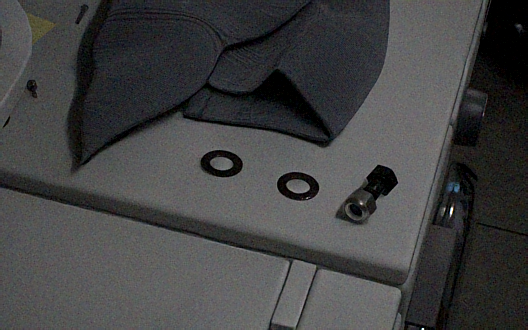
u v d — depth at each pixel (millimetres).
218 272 1156
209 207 1213
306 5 1385
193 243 1179
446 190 1615
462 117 1460
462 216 1589
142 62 1269
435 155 1295
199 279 1148
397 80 1373
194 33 1297
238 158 1261
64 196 1228
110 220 1190
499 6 3020
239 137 1286
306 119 1306
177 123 1292
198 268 1158
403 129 1317
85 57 1352
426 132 1317
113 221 1189
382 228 1214
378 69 1334
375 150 1291
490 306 2597
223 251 1175
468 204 1611
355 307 1142
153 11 1314
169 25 1302
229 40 1336
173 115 1300
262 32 1360
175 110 1306
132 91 1251
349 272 1201
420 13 1461
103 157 1248
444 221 1571
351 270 1197
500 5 3016
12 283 1125
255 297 1140
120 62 1274
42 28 1379
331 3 1417
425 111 1341
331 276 1165
